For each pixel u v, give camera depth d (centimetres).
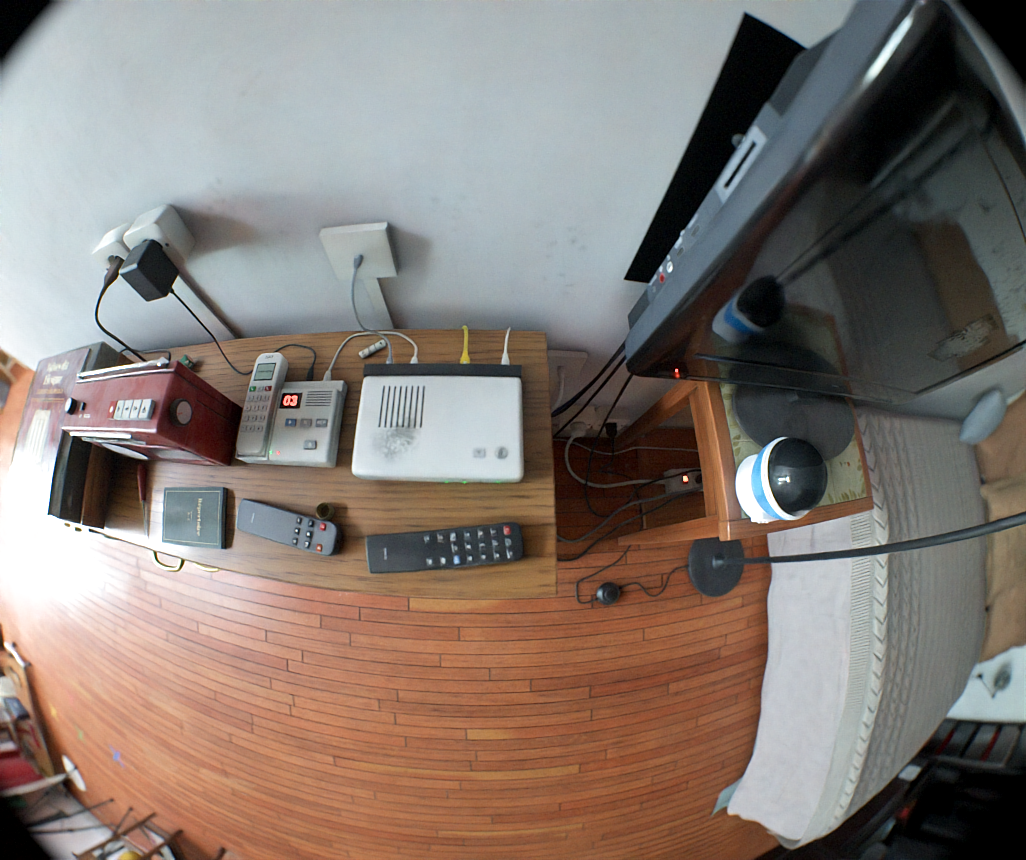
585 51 17.0
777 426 52.8
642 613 90.9
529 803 68.2
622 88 19.9
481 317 53.5
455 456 42.1
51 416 29.2
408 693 79.5
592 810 67.2
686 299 31.1
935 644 44.1
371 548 39.7
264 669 76.3
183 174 21.4
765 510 44.3
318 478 44.0
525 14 14.1
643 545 97.5
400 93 20.5
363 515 43.0
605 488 102.4
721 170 25.9
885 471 62.7
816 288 24.1
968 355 25.1
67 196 13.8
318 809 59.8
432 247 39.3
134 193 20.1
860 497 51.8
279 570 39.5
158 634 72.6
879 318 25.5
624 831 63.0
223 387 47.1
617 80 19.2
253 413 41.5
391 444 42.0
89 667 56.8
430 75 19.2
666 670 85.0
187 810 43.6
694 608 91.6
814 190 14.0
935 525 58.5
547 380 50.8
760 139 17.0
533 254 40.9
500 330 53.1
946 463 67.2
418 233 37.0
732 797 61.8
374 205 32.4
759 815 49.2
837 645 57.8
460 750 74.4
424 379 45.0
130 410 27.4
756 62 13.6
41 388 30.4
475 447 42.6
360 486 44.2
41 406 29.3
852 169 11.1
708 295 28.4
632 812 66.4
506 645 86.3
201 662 72.8
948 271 13.9
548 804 68.2
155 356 48.1
